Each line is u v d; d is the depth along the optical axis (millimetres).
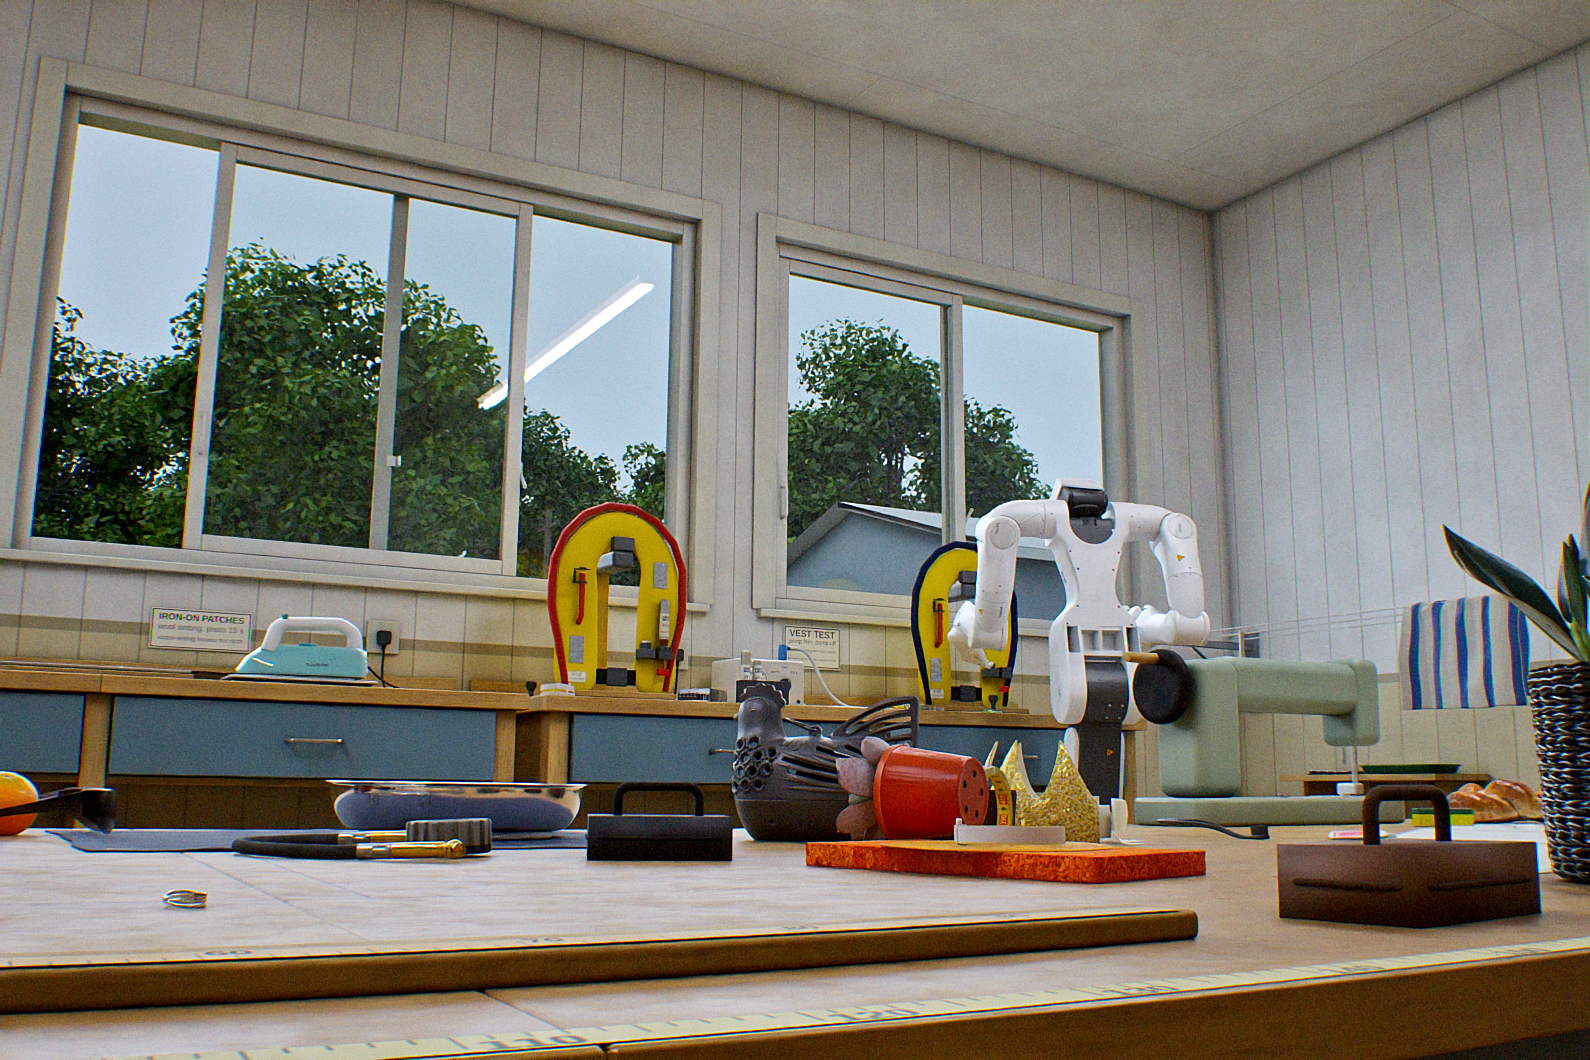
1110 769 3479
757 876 985
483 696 3160
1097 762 3474
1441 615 3947
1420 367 4588
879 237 4683
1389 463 4661
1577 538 4053
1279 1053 450
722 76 4474
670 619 3762
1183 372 5290
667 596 3767
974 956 533
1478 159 4459
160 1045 331
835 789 1559
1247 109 4646
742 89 4504
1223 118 4713
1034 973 485
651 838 1169
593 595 3666
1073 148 4960
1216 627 5173
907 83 4511
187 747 2851
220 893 768
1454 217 4521
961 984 458
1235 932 620
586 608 3649
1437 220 4578
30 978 370
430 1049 334
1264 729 5023
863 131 4718
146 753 2811
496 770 3179
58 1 3514
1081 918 565
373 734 3039
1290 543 5002
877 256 4653
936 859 1030
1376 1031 474
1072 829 1542
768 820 1584
